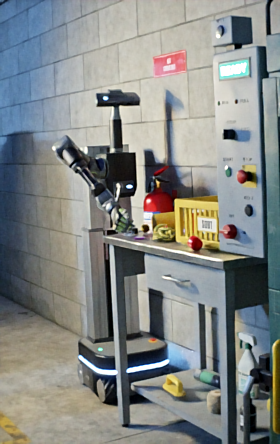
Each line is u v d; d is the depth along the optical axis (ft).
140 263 10.008
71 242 15.038
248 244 6.459
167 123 11.318
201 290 8.021
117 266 9.795
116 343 9.947
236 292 7.681
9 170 18.094
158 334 12.182
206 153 10.463
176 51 10.879
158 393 9.702
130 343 11.602
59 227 15.533
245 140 6.357
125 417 10.033
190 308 11.224
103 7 12.861
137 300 11.972
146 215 11.052
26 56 16.423
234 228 6.583
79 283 14.875
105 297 11.721
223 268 7.454
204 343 10.656
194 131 10.680
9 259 18.732
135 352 11.091
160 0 11.154
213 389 9.758
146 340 11.743
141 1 11.666
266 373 5.972
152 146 11.787
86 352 11.439
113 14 12.551
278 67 5.847
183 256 8.102
